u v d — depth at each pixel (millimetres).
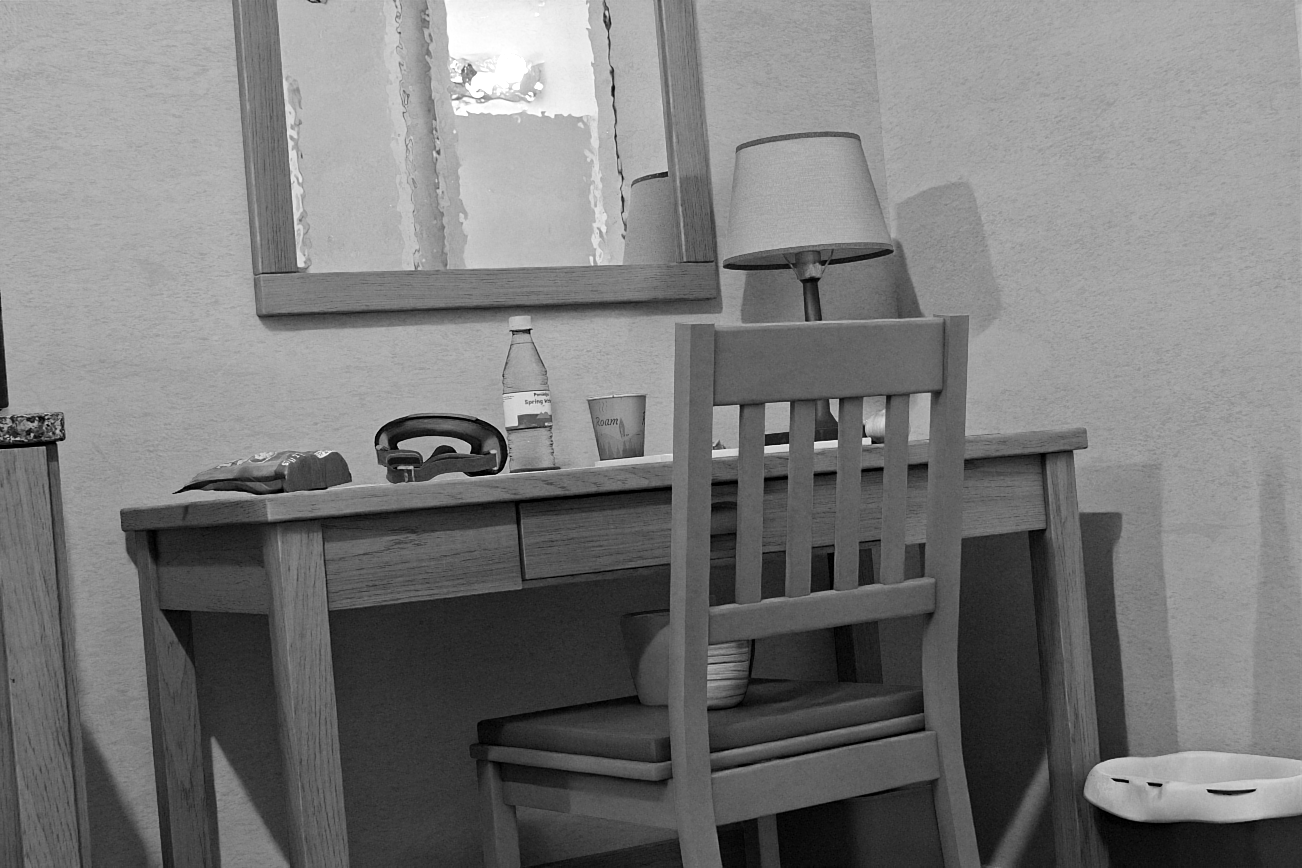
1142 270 2829
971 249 3137
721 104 3153
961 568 3205
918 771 2372
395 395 2847
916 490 2612
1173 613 2818
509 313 2945
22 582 2024
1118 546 2903
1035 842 3094
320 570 2187
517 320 2791
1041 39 2972
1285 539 2638
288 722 2175
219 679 2694
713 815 2190
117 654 2628
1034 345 3028
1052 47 2954
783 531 2498
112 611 2628
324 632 2185
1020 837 3123
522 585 2342
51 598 2037
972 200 3127
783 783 2256
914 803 2794
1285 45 2586
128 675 2633
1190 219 2746
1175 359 2786
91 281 2640
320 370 2793
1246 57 2643
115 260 2658
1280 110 2600
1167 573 2824
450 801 2852
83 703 2601
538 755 2374
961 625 3214
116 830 2613
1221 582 2738
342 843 2181
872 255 3075
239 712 2705
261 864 2708
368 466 2820
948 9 3146
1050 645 2727
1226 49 2671
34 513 2034
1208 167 2712
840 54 3275
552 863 2845
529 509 2324
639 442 2832
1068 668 2710
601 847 2968
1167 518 2817
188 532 2452
